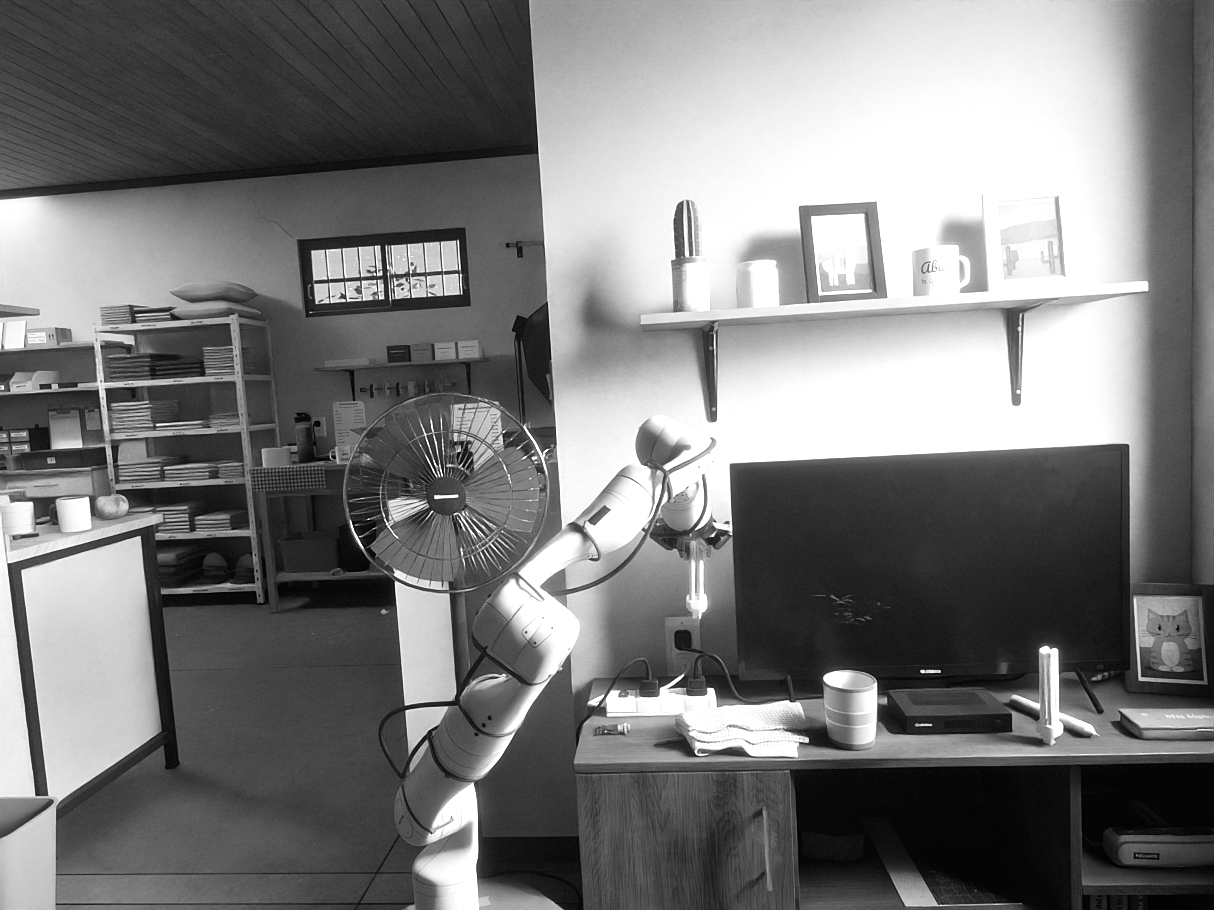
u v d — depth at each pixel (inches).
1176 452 63.48
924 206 63.43
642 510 38.72
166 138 171.40
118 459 206.88
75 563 90.92
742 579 60.49
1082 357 63.44
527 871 77.23
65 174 192.16
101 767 93.33
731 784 52.58
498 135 182.51
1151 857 52.91
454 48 135.46
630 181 65.17
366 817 89.46
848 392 65.21
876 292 60.58
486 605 35.05
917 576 59.37
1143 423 63.49
